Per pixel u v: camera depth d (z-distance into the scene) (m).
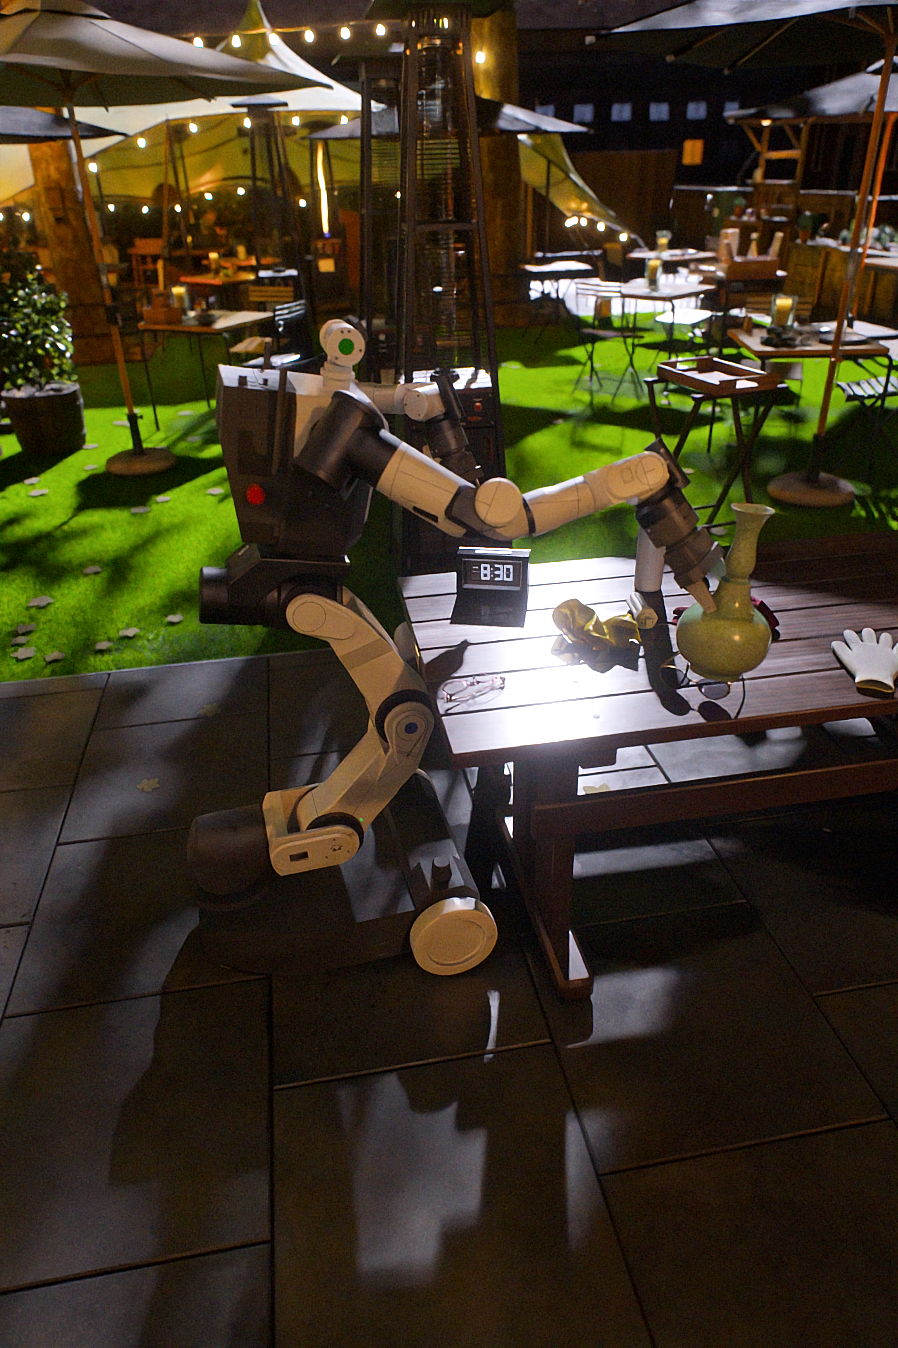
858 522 4.529
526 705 1.656
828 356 4.756
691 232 16.245
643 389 7.344
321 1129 1.741
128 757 2.880
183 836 2.528
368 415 1.432
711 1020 1.937
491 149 9.666
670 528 1.489
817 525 4.516
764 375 3.715
